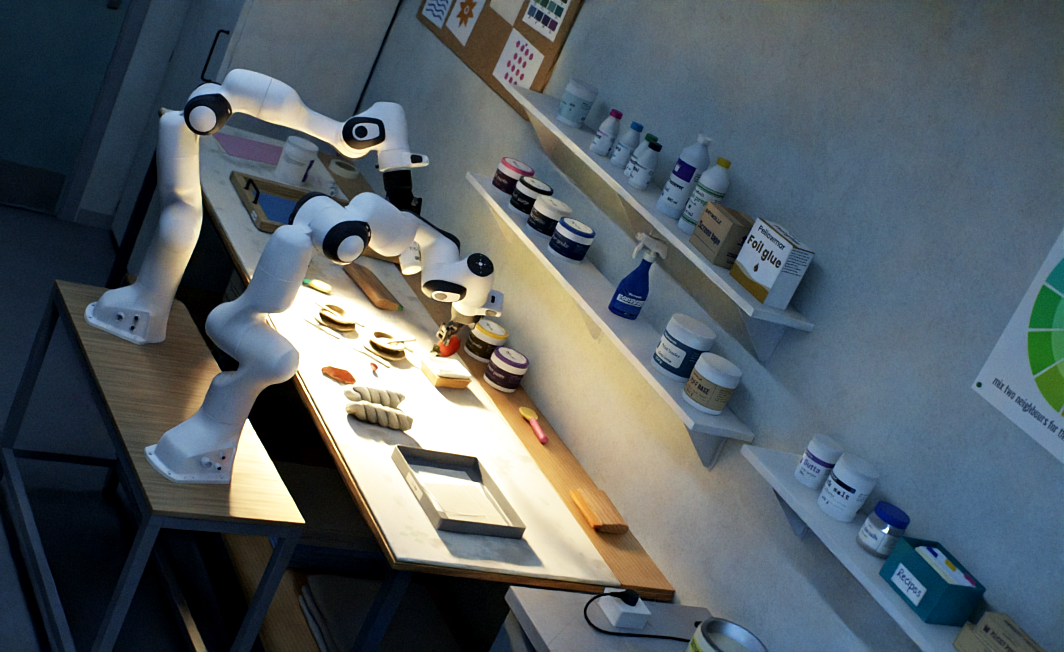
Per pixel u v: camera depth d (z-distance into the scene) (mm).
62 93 5859
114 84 5916
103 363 3683
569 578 3322
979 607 2746
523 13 4664
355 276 4401
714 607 3369
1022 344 2780
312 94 5520
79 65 5833
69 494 4323
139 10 5813
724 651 3007
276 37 5353
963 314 2923
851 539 2872
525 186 4175
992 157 2939
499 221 4418
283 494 3481
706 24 3849
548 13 4528
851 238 3235
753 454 3069
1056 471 2663
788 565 3196
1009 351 2803
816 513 2918
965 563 2795
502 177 4296
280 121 3714
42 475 4352
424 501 3312
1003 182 2903
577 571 3363
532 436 3951
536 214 4077
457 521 3266
